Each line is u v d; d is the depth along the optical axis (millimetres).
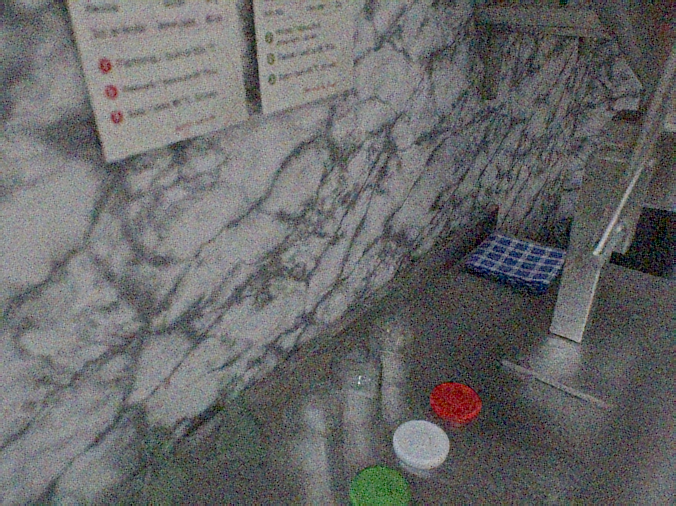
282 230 649
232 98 496
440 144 904
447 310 919
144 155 471
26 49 375
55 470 500
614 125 650
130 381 537
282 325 709
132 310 512
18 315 428
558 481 623
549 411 716
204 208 543
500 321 889
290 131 607
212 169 536
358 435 686
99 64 392
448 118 898
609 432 115
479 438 679
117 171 456
